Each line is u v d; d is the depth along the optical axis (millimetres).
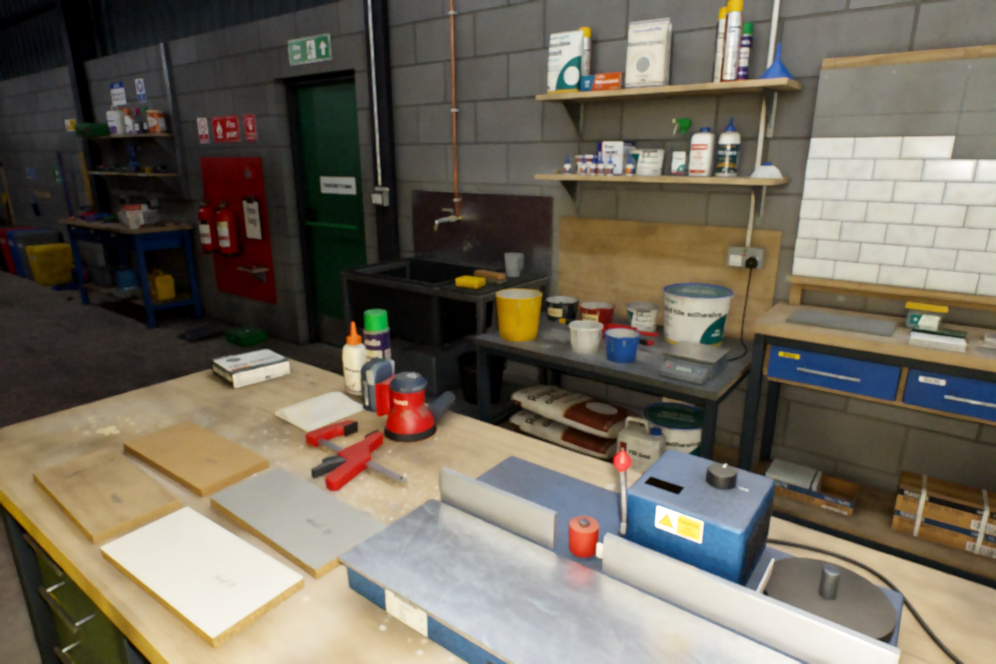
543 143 3138
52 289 7021
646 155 2642
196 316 5775
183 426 1359
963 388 1924
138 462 1235
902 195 2202
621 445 2524
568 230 3155
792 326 2212
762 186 2527
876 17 2184
